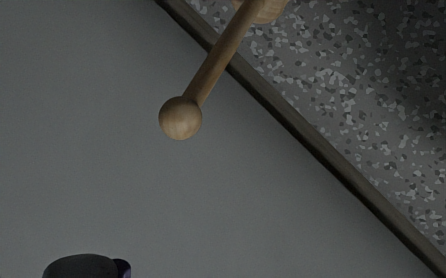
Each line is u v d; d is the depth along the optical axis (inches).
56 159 10.81
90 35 12.40
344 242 13.83
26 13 11.78
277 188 13.42
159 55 13.20
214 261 11.71
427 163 13.86
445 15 12.38
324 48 13.30
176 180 12.03
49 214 10.30
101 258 5.37
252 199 12.89
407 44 12.82
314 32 13.20
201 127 12.97
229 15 13.52
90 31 12.45
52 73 11.53
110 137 11.62
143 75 12.71
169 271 11.08
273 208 13.10
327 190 14.26
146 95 12.53
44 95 11.23
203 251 11.67
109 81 12.17
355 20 12.87
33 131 10.80
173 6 14.32
